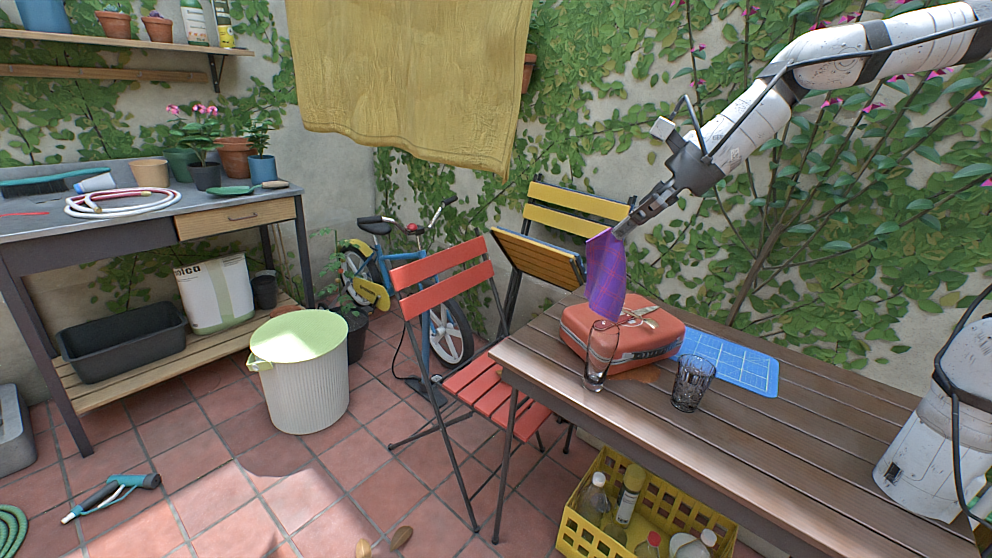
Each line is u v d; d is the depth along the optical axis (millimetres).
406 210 2325
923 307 1026
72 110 1405
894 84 897
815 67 486
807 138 1039
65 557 1119
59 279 1524
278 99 1894
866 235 1063
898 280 1044
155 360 1570
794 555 616
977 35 450
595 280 716
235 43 1702
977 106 882
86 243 1219
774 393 854
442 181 2055
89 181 1401
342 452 1483
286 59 1866
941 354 599
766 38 1080
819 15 955
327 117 1034
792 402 837
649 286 1487
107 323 1598
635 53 1306
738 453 708
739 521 657
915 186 981
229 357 1910
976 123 894
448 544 1218
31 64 1303
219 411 1616
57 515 1218
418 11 731
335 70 947
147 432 1504
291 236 2168
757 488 648
